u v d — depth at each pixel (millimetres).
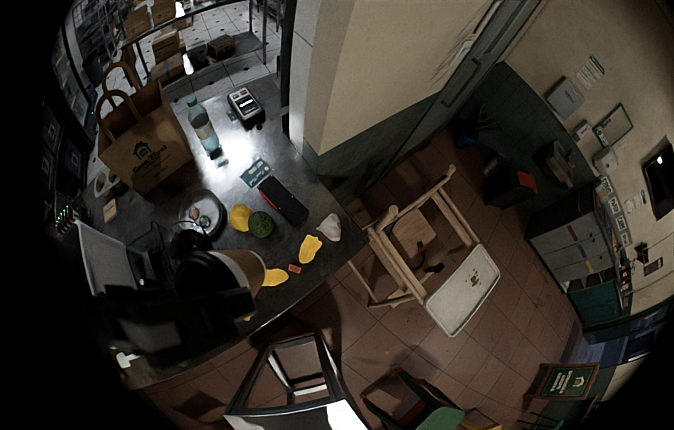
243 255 160
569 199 1638
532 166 1976
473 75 860
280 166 573
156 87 352
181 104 1488
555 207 1806
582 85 1189
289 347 899
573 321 1438
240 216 429
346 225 547
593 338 1082
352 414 253
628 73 707
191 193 420
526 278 1669
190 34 2037
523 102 1765
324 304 1142
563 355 1086
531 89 1635
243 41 1861
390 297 1017
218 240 409
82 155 557
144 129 294
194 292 94
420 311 1277
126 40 611
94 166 716
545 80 1478
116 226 275
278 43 2388
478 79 1443
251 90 721
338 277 1271
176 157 442
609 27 677
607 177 1229
